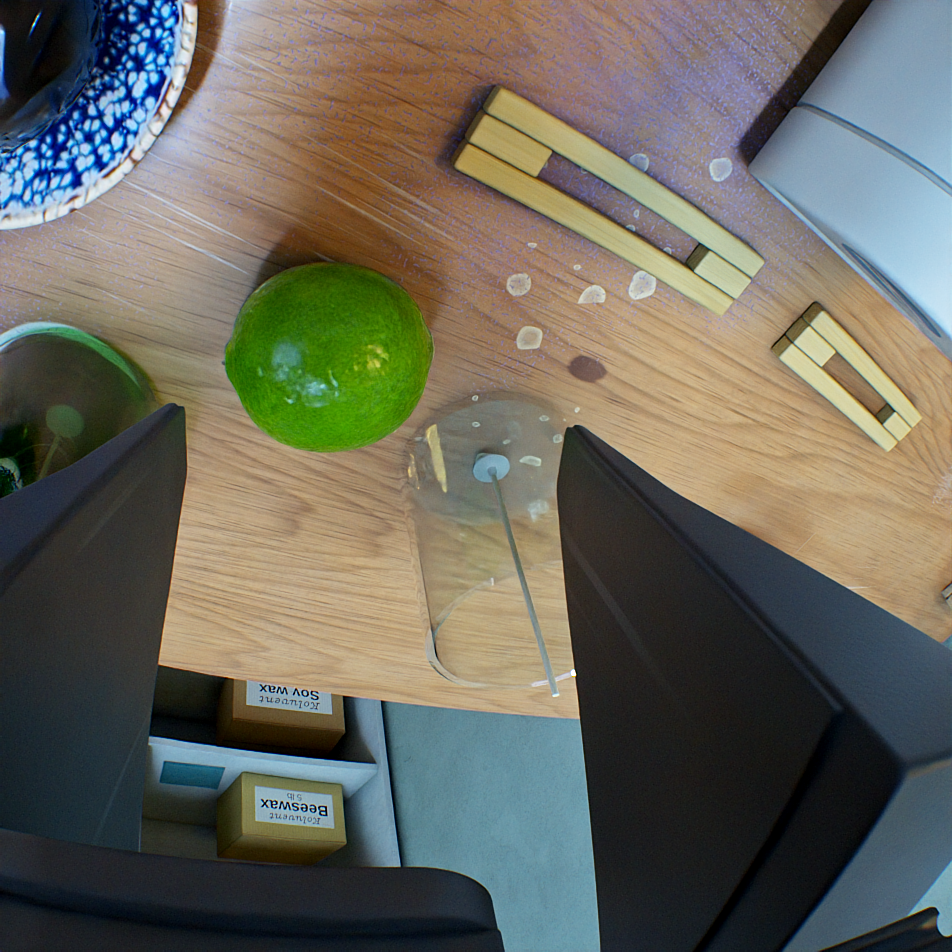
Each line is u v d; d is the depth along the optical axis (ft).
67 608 0.199
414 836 4.466
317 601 1.052
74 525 0.204
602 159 0.615
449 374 0.797
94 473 0.233
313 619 1.083
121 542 0.247
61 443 0.551
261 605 1.037
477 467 0.878
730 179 0.672
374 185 0.626
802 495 1.084
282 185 0.609
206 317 0.690
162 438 0.290
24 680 0.168
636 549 0.266
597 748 0.291
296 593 1.030
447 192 0.643
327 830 4.729
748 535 0.240
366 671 1.220
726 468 0.998
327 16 0.505
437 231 0.671
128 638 0.256
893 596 1.452
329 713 5.500
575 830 3.138
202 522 0.894
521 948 3.141
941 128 0.394
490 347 0.780
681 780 0.218
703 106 0.610
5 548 0.175
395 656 1.198
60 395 0.586
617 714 0.273
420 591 0.704
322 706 5.519
